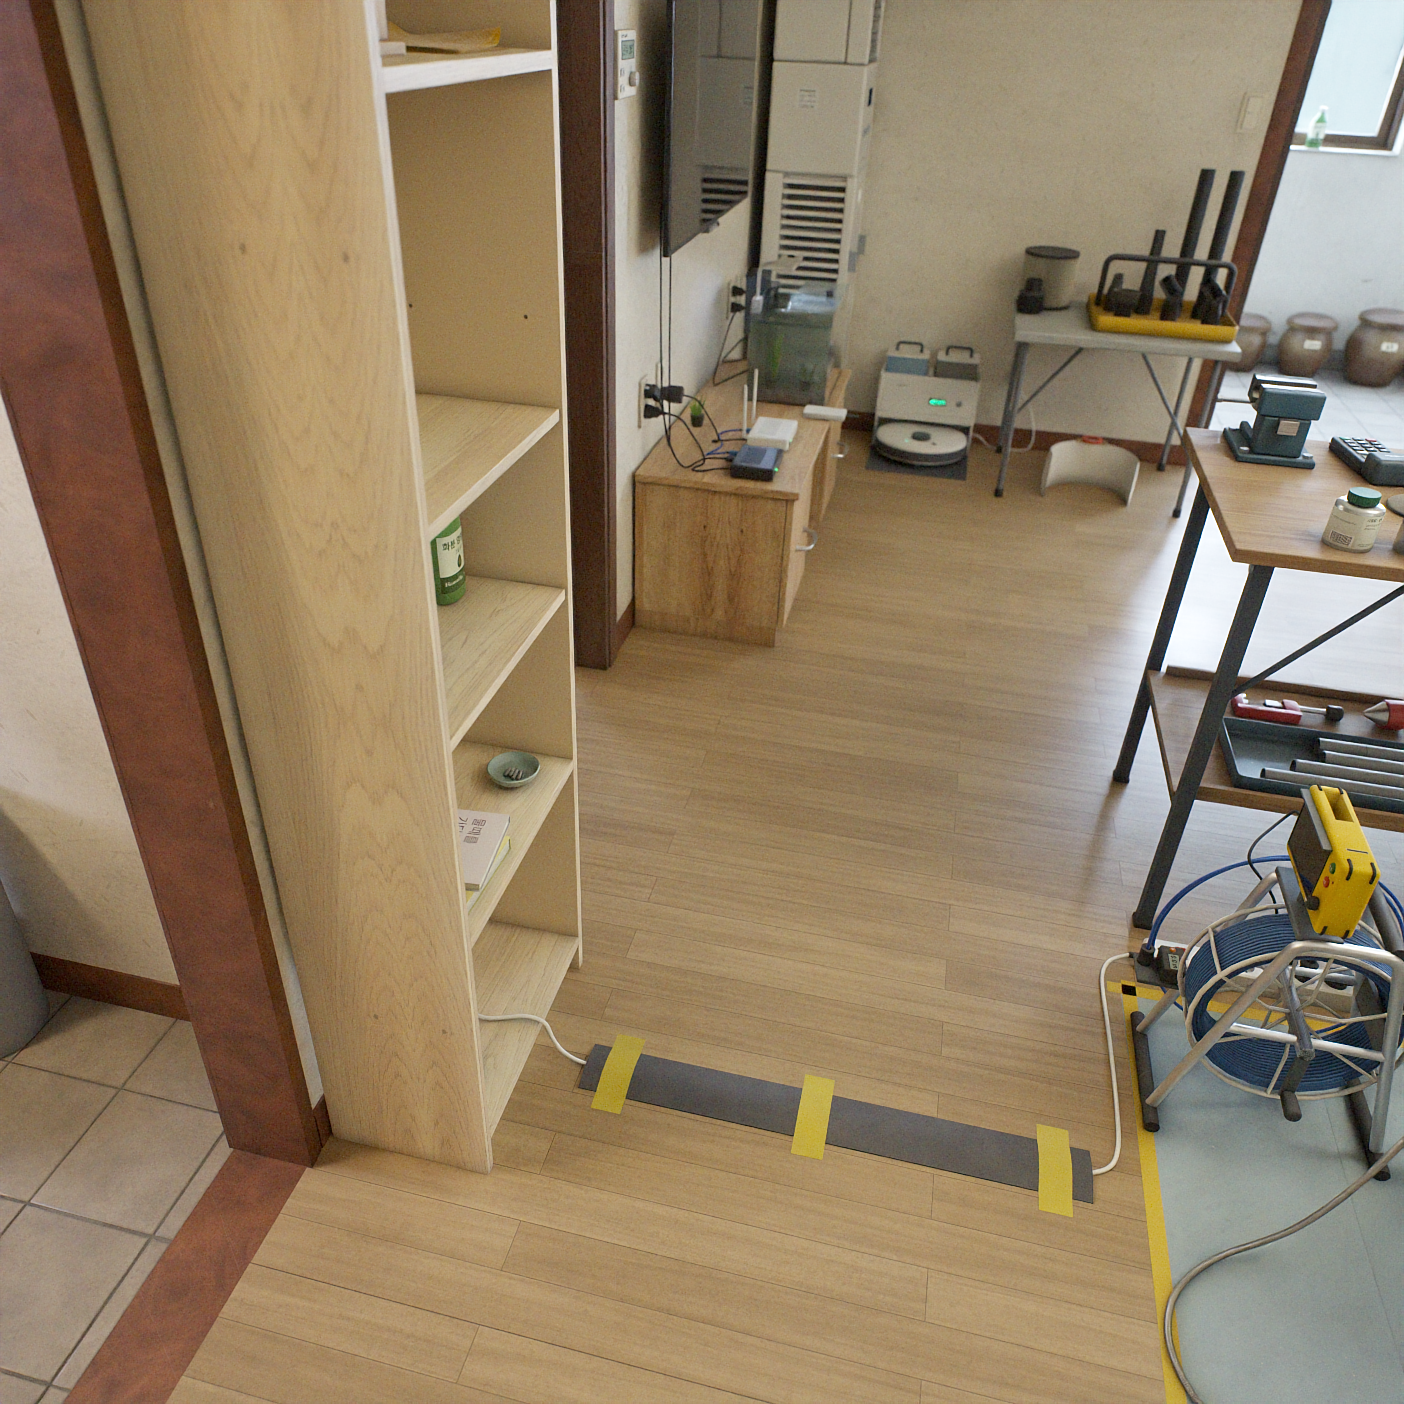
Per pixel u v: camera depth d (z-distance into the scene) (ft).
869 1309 4.872
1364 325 16.954
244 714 4.158
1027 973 6.590
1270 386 6.393
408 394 3.339
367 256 3.129
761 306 10.756
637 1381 4.589
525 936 6.357
